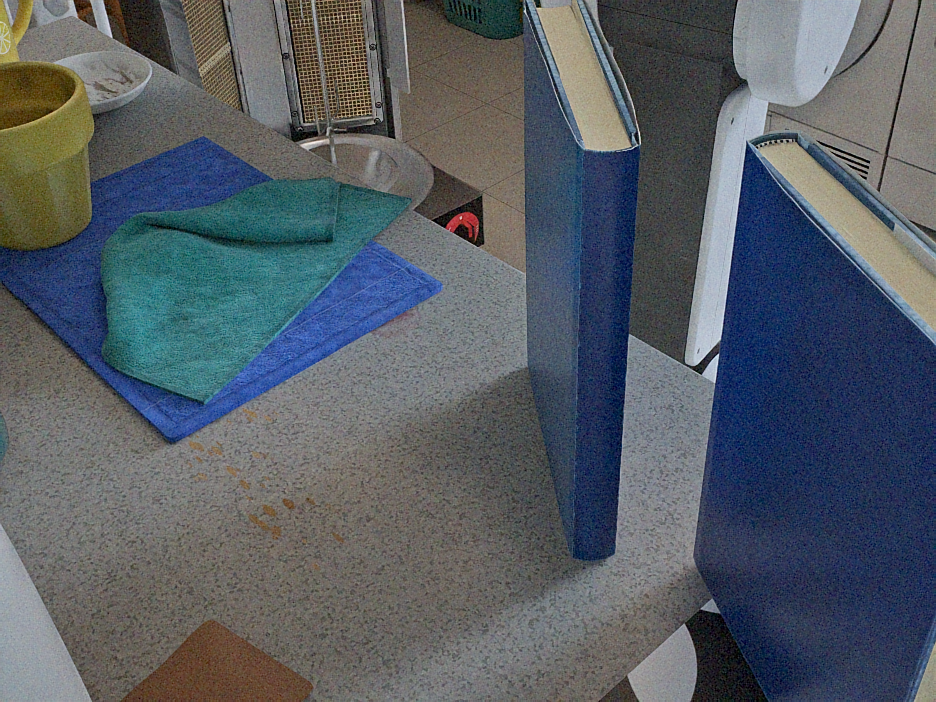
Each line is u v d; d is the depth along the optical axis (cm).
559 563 52.3
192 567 53.0
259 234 72.3
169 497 56.6
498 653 48.6
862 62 224.3
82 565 53.4
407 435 59.4
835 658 39.0
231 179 80.2
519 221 241.7
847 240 34.0
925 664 33.6
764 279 38.3
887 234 34.2
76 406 62.3
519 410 60.6
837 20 86.6
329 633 49.8
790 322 37.0
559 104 41.4
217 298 68.4
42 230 72.7
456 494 56.0
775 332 38.4
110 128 87.8
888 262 33.1
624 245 41.2
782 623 42.9
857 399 33.9
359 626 50.0
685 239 96.7
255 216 73.1
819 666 40.4
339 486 56.7
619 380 45.5
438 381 62.7
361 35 221.4
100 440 60.1
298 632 49.9
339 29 220.0
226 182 79.9
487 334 65.8
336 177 80.6
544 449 58.2
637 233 99.3
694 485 55.8
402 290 68.8
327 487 56.7
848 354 33.8
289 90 226.2
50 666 32.5
